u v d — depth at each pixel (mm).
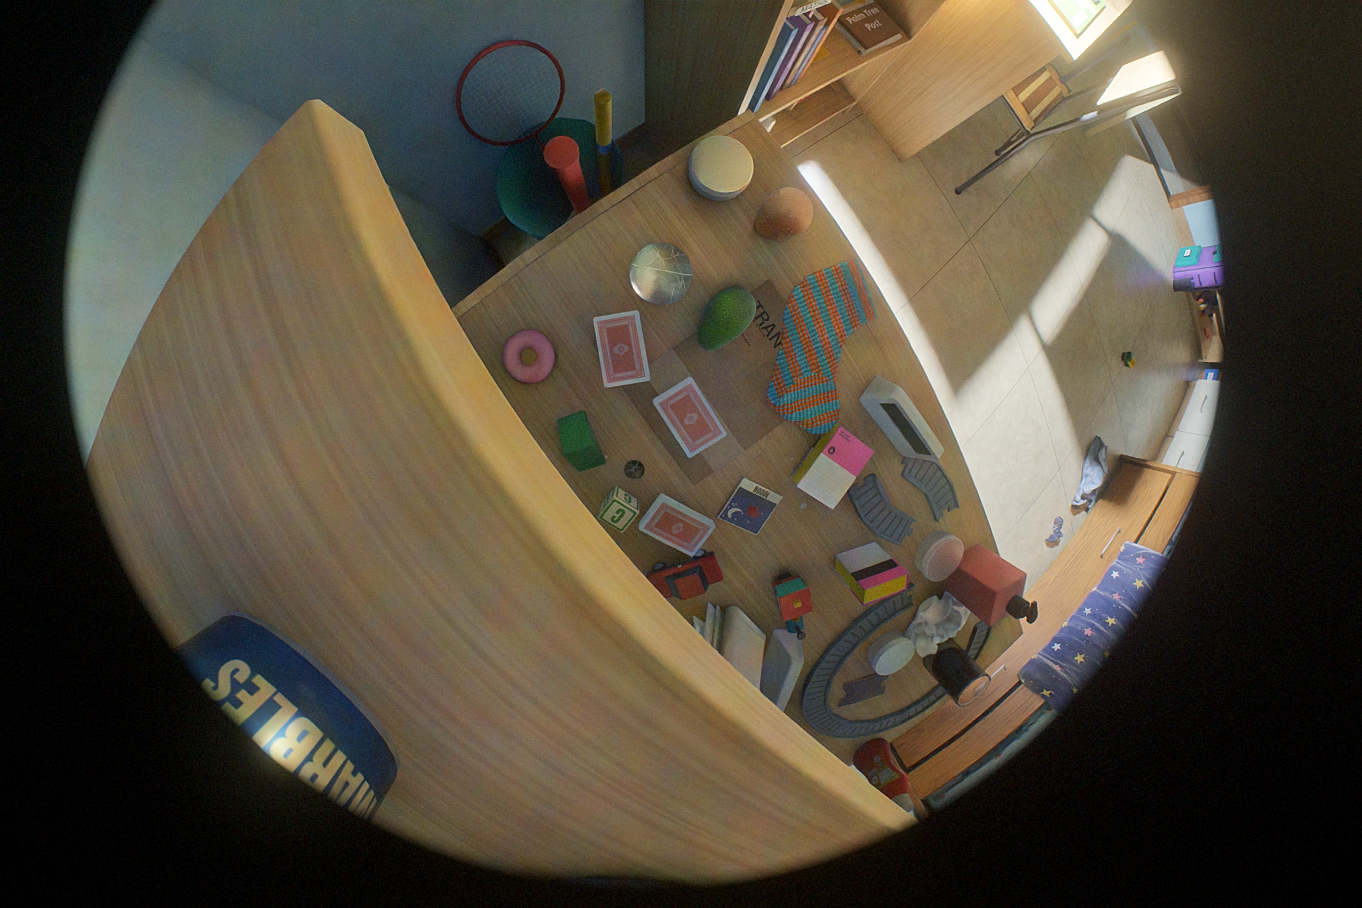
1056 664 619
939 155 1125
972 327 1093
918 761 680
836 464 458
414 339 52
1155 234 1108
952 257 1106
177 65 172
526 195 865
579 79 697
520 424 67
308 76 316
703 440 472
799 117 1020
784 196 420
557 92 695
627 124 996
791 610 419
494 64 524
